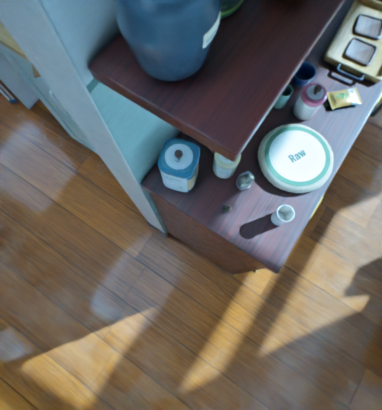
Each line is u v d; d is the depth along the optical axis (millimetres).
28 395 1320
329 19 353
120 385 1328
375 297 1421
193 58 284
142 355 1360
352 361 1347
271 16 353
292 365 1344
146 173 729
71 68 326
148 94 325
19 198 1572
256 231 686
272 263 666
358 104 775
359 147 1636
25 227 1529
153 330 1389
